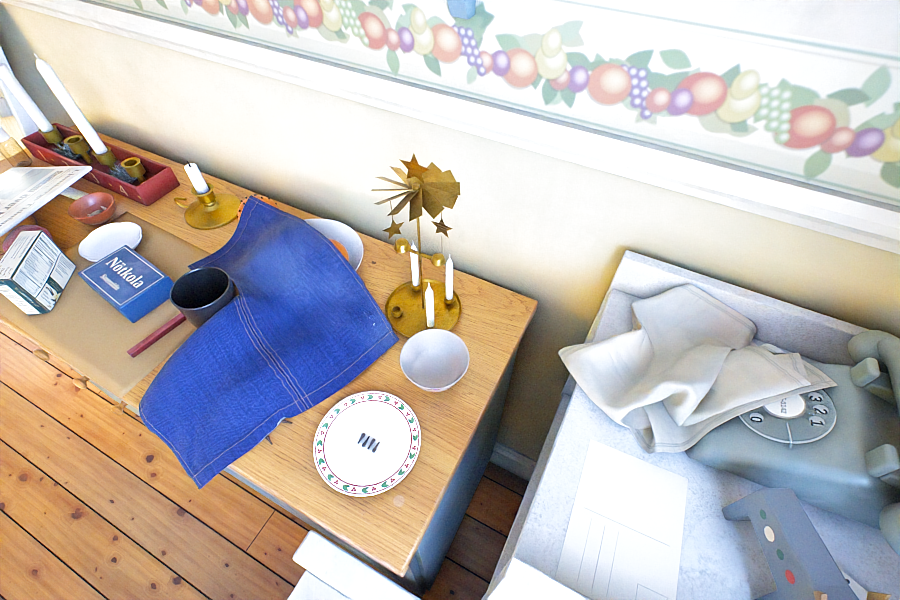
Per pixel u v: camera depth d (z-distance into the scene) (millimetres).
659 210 548
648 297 611
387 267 787
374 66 595
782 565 359
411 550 505
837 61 375
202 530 1279
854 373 442
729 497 450
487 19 484
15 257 674
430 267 788
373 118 660
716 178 470
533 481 776
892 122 386
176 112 891
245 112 789
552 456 475
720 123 449
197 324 630
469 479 970
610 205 575
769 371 459
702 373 483
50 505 1318
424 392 632
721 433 456
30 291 680
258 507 1319
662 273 572
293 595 796
